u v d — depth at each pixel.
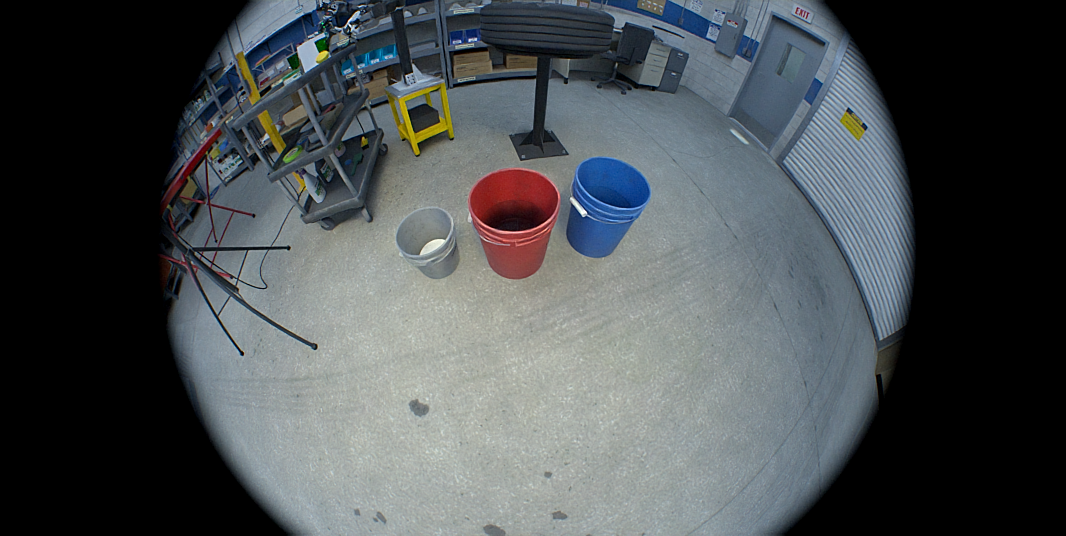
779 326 0.888
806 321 0.889
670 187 1.423
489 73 2.187
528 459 0.616
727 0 1.493
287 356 0.661
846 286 1.053
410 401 0.691
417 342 0.821
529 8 0.617
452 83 2.133
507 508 0.495
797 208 1.591
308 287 0.875
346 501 0.367
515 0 1.768
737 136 2.284
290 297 0.826
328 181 1.045
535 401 0.740
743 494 0.400
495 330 0.878
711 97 2.869
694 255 1.128
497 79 2.363
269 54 0.895
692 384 0.764
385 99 1.967
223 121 0.759
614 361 0.830
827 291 1.020
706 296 0.995
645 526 0.420
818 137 1.330
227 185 1.390
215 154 0.984
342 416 0.594
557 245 1.110
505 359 0.820
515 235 0.699
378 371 0.733
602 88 2.396
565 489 0.550
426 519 0.419
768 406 0.646
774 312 0.939
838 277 1.112
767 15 1.094
